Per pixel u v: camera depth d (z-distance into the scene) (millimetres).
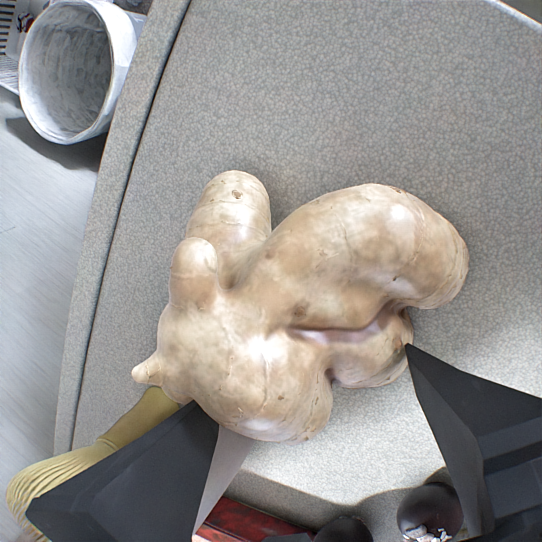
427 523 179
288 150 176
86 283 252
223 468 203
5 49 1301
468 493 96
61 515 97
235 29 165
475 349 174
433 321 177
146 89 191
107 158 213
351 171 169
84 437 322
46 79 948
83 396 299
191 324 129
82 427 317
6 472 373
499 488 71
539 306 156
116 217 227
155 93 193
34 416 443
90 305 258
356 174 169
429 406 123
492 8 124
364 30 146
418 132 153
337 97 160
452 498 184
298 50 159
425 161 156
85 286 254
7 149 893
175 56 179
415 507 188
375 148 162
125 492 110
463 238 161
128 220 222
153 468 123
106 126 875
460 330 174
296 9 152
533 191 143
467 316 171
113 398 284
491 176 148
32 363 500
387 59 147
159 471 125
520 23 122
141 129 201
